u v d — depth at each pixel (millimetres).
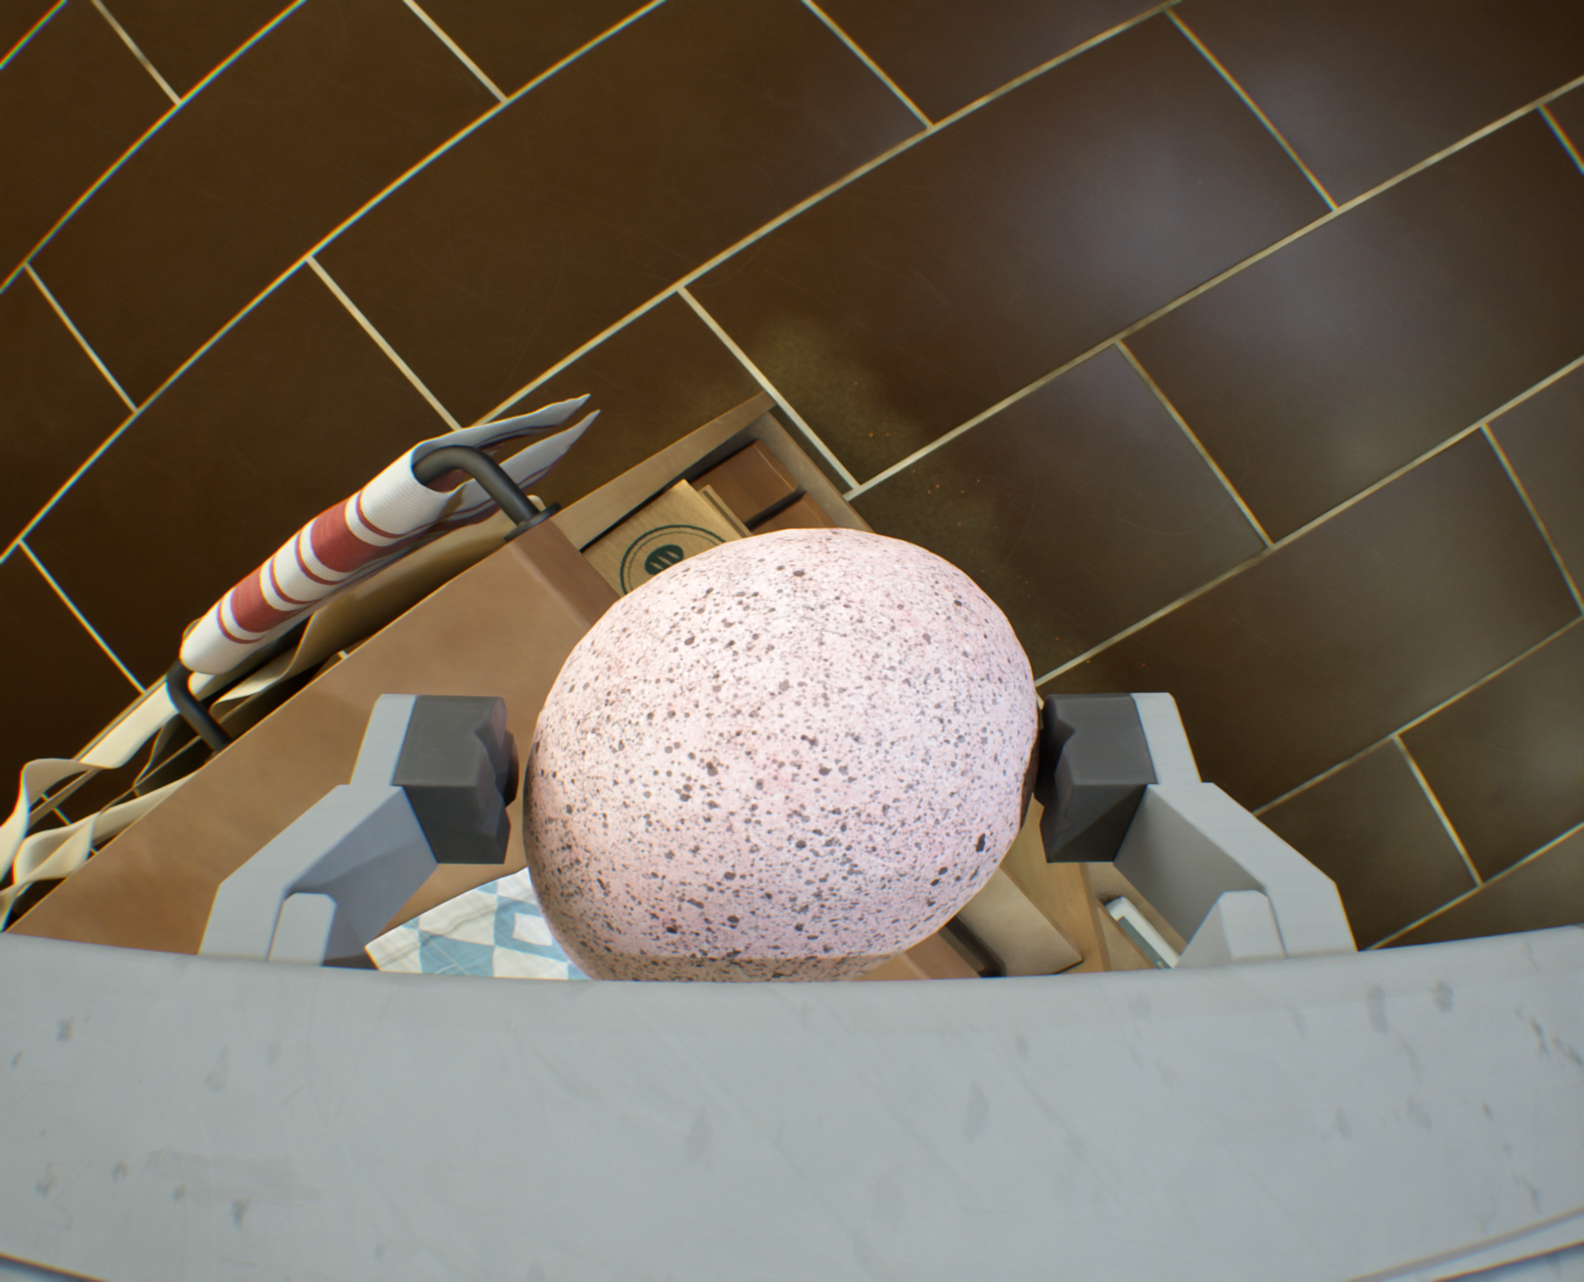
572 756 130
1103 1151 86
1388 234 1080
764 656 122
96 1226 75
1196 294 1129
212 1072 88
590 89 1098
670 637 127
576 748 129
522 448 1246
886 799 121
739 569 131
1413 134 1035
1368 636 1241
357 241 1173
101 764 635
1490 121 1015
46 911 418
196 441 1270
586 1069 91
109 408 1263
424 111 1115
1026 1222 81
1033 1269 78
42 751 1454
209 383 1243
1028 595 1259
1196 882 126
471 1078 90
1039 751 145
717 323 1182
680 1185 84
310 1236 77
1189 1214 81
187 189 1158
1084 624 1265
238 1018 92
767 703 120
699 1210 82
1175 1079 91
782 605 125
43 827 1504
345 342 1216
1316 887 115
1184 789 127
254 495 1289
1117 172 1089
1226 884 121
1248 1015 95
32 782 586
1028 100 1070
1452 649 1237
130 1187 78
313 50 1091
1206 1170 84
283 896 111
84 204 1169
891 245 1139
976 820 128
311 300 1200
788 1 1048
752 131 1105
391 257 1178
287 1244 76
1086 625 1265
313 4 1069
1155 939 1251
